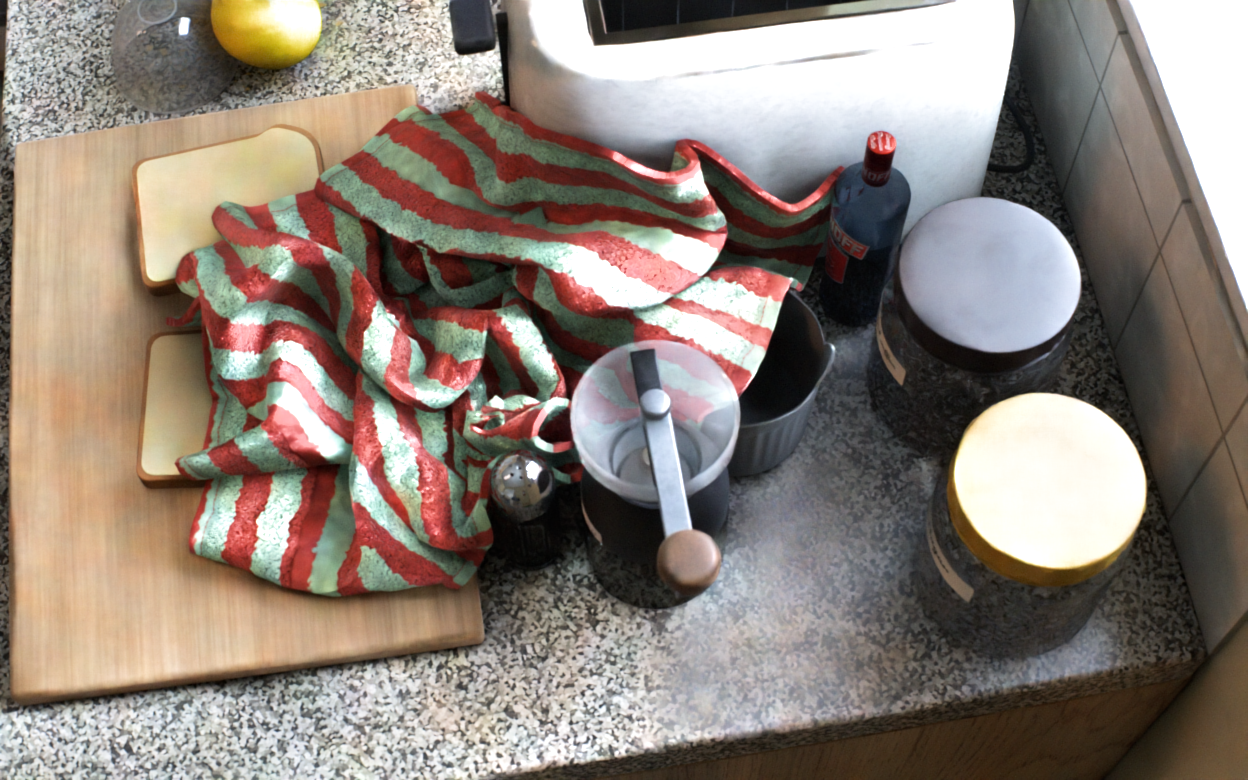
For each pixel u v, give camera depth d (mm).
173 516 928
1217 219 829
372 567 879
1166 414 916
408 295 986
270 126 1049
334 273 922
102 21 1112
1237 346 813
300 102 1057
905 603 918
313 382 920
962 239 881
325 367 935
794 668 901
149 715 891
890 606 917
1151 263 907
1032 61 1054
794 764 949
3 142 1067
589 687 898
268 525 905
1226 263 820
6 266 1023
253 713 892
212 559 906
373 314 913
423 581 891
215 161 1022
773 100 868
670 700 894
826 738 912
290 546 898
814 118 884
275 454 895
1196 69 872
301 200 1003
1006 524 807
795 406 971
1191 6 892
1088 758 1060
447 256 953
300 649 892
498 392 959
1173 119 859
